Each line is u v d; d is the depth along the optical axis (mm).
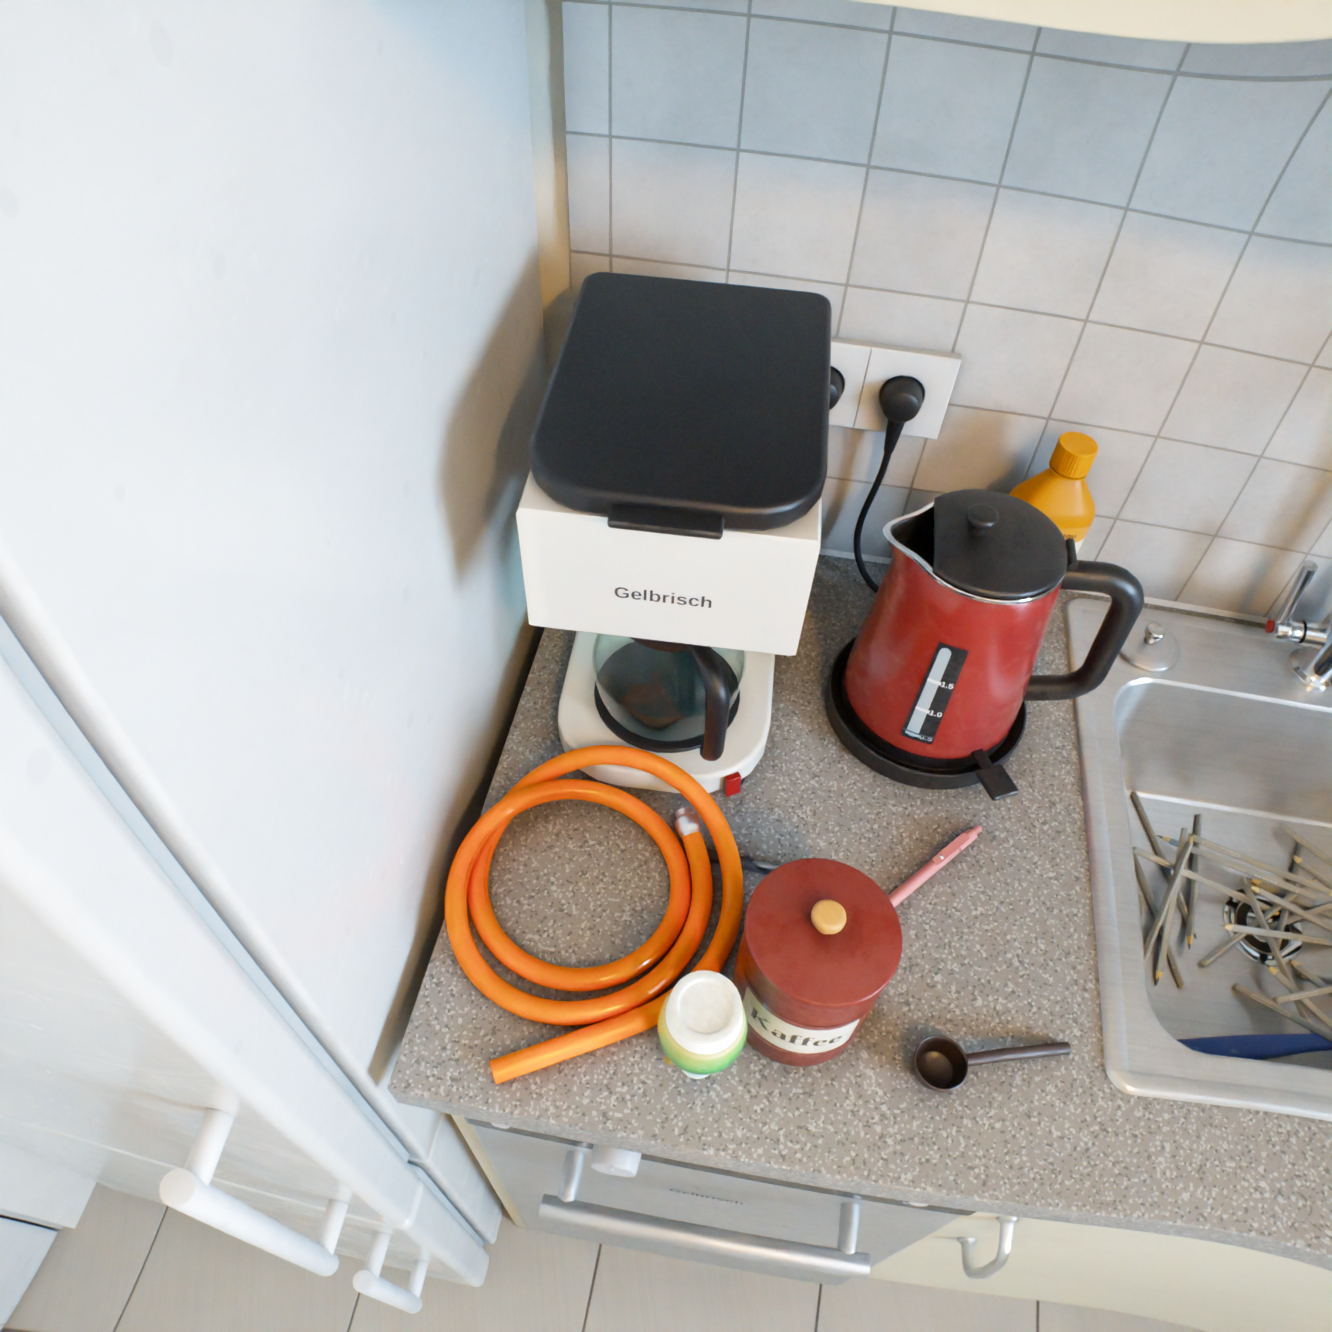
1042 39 620
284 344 422
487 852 780
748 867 787
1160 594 989
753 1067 697
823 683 918
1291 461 834
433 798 747
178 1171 526
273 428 425
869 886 643
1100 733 888
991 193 712
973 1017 724
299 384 441
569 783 800
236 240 368
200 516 381
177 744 391
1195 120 638
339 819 571
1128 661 944
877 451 917
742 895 763
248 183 368
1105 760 870
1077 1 348
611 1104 678
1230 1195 642
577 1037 690
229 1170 800
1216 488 875
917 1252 1052
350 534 523
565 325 883
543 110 734
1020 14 355
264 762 468
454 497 682
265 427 418
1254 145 643
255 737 455
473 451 708
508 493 818
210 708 412
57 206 270
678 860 779
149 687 365
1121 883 793
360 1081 698
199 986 436
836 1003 594
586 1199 1048
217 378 375
